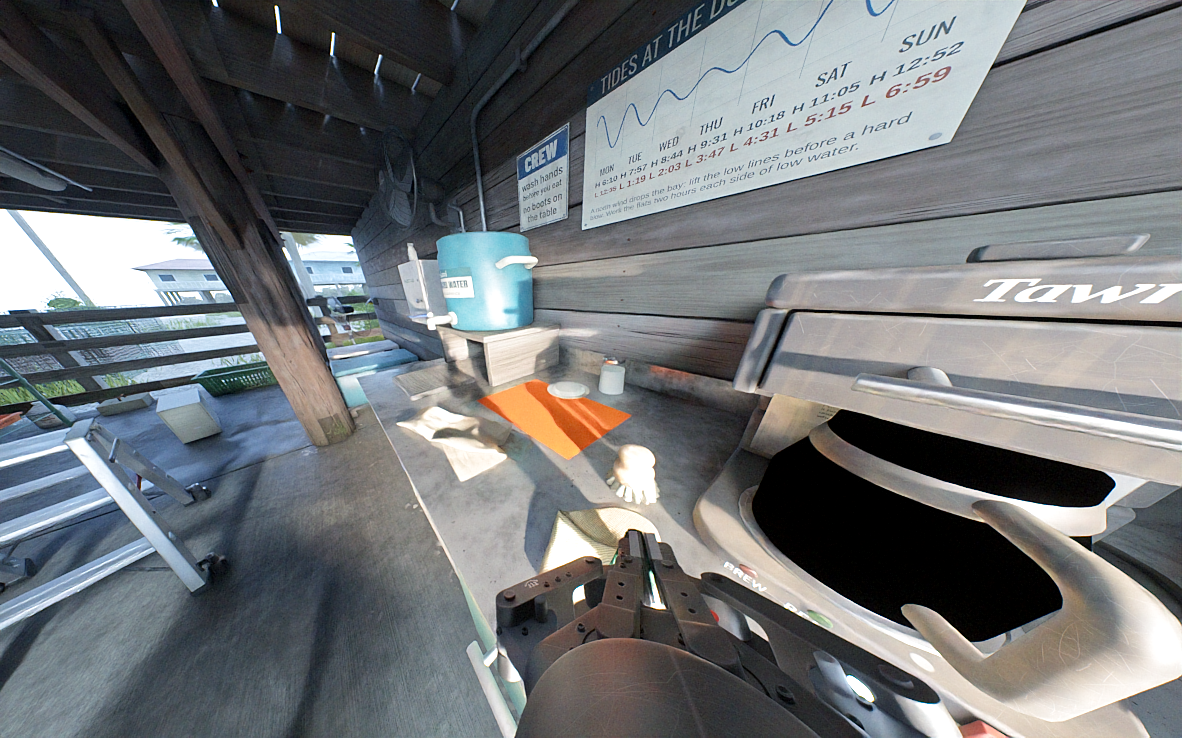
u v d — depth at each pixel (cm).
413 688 61.2
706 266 47.8
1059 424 8.2
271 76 83.7
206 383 243.0
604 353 72.7
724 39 36.9
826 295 14.1
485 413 55.4
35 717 59.4
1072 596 10.6
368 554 92.9
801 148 34.9
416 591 80.8
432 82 104.8
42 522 65.9
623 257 59.5
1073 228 24.6
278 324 129.2
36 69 55.3
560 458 40.1
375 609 76.7
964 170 27.5
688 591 9.4
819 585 20.3
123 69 62.6
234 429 185.5
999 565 14.1
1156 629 9.3
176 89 92.3
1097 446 9.7
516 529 28.8
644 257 55.8
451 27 78.7
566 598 10.6
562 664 5.7
